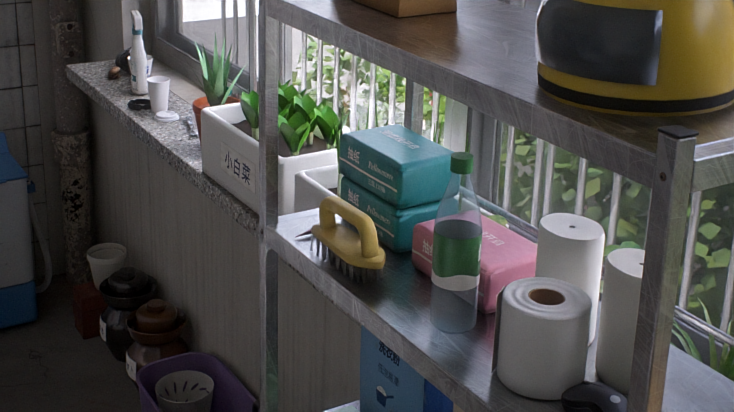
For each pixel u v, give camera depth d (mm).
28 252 4000
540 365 1224
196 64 3556
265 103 1635
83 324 3981
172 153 2944
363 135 1682
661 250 951
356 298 1468
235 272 3238
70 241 4375
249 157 2530
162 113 3225
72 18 4109
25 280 4019
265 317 1748
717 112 1071
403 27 1394
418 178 1577
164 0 3749
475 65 1219
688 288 1790
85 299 3957
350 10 1485
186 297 3656
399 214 1582
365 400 1849
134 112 3271
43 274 4478
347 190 1703
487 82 1152
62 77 4160
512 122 1112
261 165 1676
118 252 4071
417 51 1273
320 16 1445
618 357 1248
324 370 2796
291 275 2892
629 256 1260
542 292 1275
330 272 1540
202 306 3531
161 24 3806
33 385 3700
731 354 1573
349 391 2687
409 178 1568
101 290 3815
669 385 1279
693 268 1773
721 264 1720
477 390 1254
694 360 1337
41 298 4306
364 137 1673
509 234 1511
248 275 3153
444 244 1339
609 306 1249
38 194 4369
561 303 1241
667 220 940
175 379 3329
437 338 1368
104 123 4209
